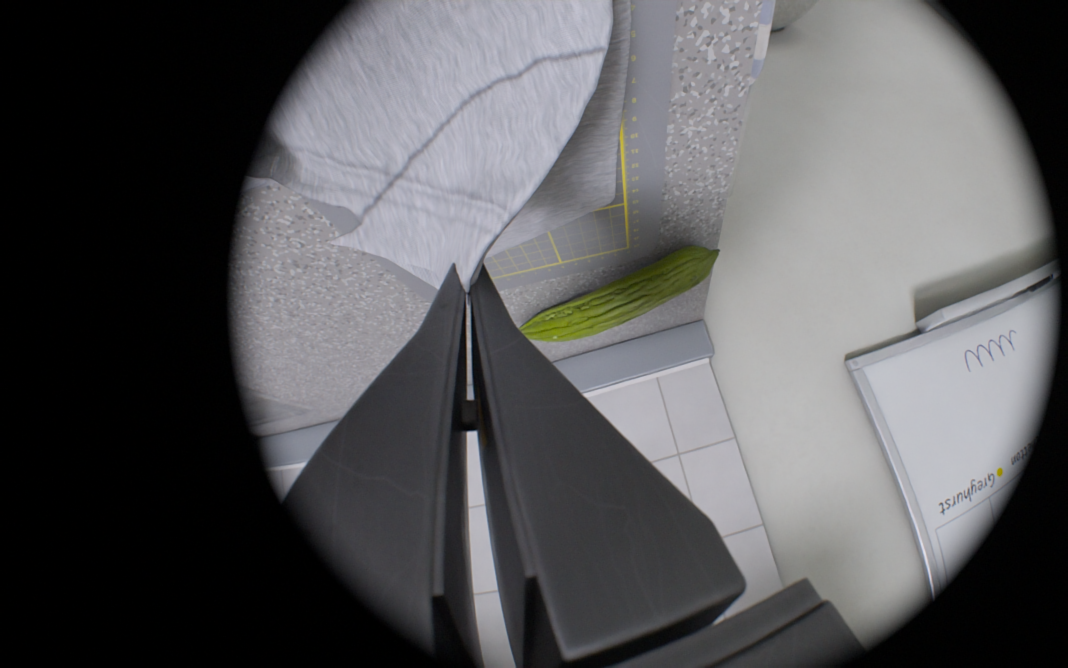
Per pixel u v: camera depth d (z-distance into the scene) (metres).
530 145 0.085
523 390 0.052
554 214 0.186
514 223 0.172
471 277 0.074
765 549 0.377
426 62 0.086
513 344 0.060
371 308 0.248
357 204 0.092
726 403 0.452
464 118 0.090
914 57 0.676
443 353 0.055
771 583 0.363
